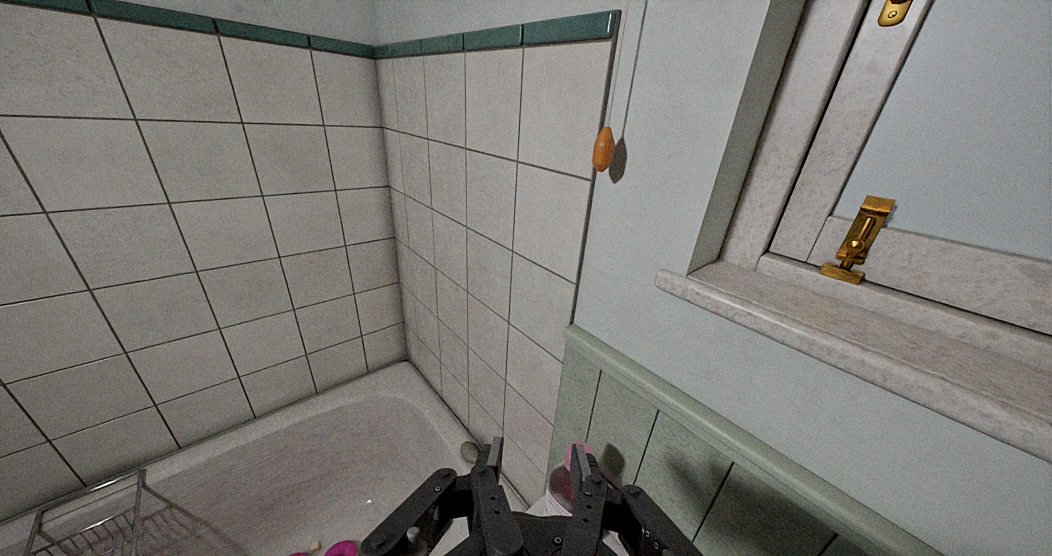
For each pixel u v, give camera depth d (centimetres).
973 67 28.8
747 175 39.9
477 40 53.3
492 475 17.5
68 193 59.9
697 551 13.7
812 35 33.0
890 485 29.9
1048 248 28.2
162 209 68.4
